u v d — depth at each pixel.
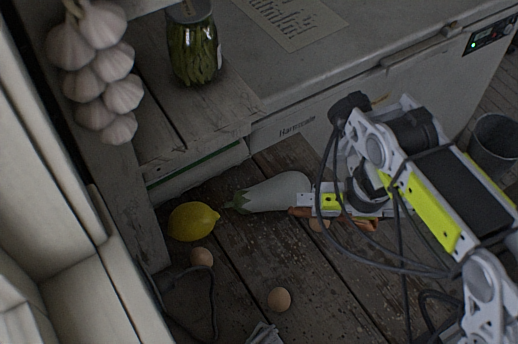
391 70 1.212
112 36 0.417
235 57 1.170
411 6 1.302
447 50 1.348
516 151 2.031
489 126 2.084
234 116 0.710
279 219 0.990
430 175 0.486
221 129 0.699
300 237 0.968
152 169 0.693
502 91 2.432
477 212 0.450
